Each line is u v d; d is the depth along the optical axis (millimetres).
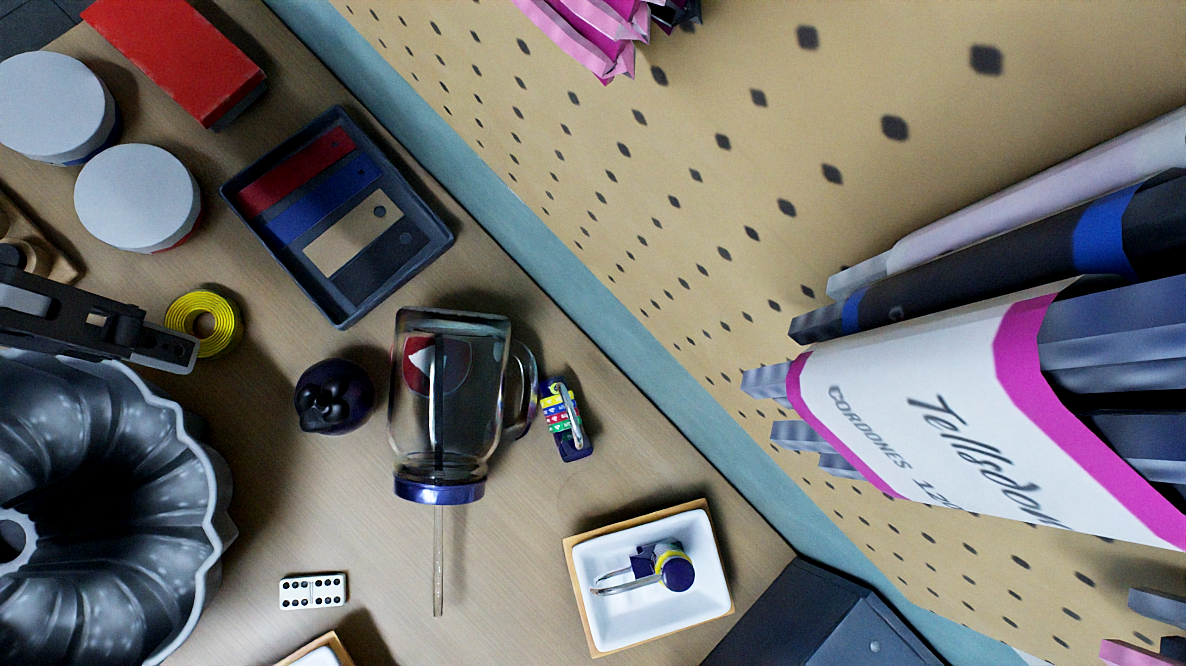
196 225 551
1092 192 89
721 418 463
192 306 536
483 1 227
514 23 222
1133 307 59
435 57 306
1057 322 67
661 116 195
